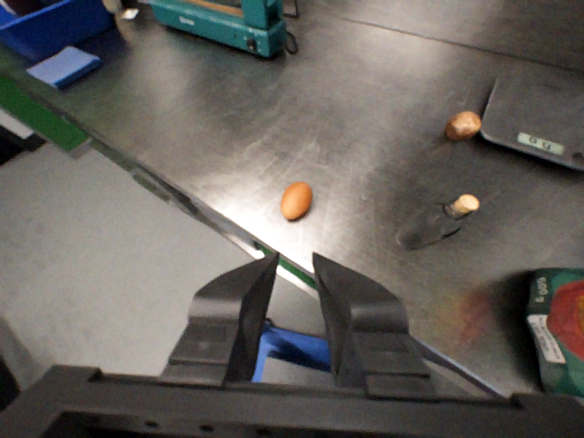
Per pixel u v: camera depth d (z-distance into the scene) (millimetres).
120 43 535
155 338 1008
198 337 63
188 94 421
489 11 403
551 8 364
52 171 1543
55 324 1056
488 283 233
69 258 1218
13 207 1406
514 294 226
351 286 79
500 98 348
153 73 463
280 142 348
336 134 351
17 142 1554
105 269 1178
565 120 318
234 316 67
